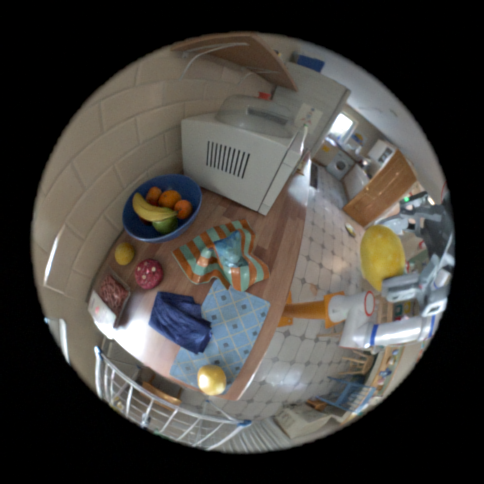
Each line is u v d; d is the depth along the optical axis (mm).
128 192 293
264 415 514
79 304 149
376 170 1982
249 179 367
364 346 234
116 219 288
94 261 229
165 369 198
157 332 247
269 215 493
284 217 507
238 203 486
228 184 413
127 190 285
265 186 366
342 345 312
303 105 670
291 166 281
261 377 838
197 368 225
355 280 1598
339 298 502
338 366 923
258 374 853
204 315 300
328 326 478
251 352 278
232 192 437
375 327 243
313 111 681
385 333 181
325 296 546
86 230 176
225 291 341
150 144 265
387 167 1036
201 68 128
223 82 264
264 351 285
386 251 62
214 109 390
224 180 405
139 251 328
